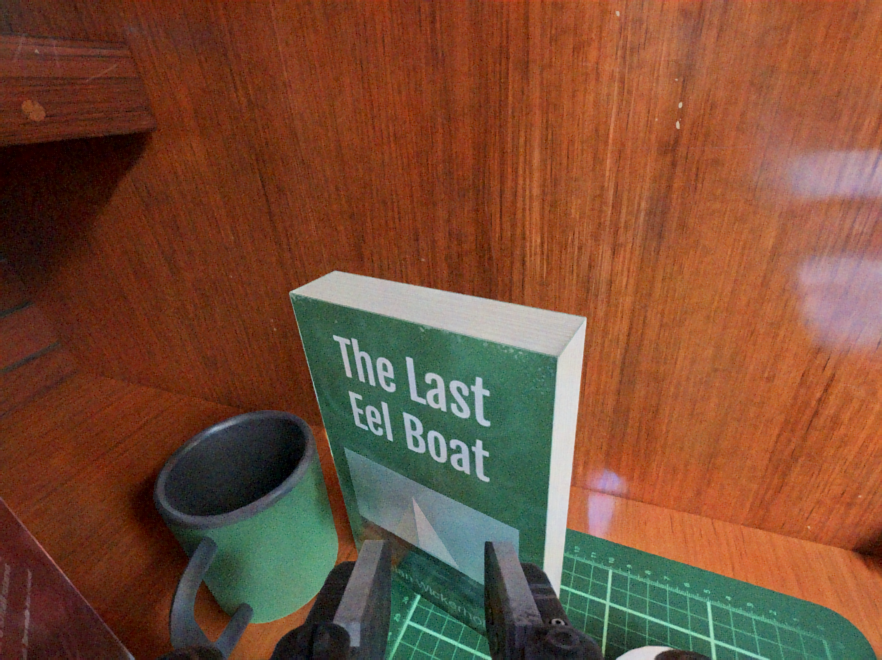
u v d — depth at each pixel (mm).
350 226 278
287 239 303
